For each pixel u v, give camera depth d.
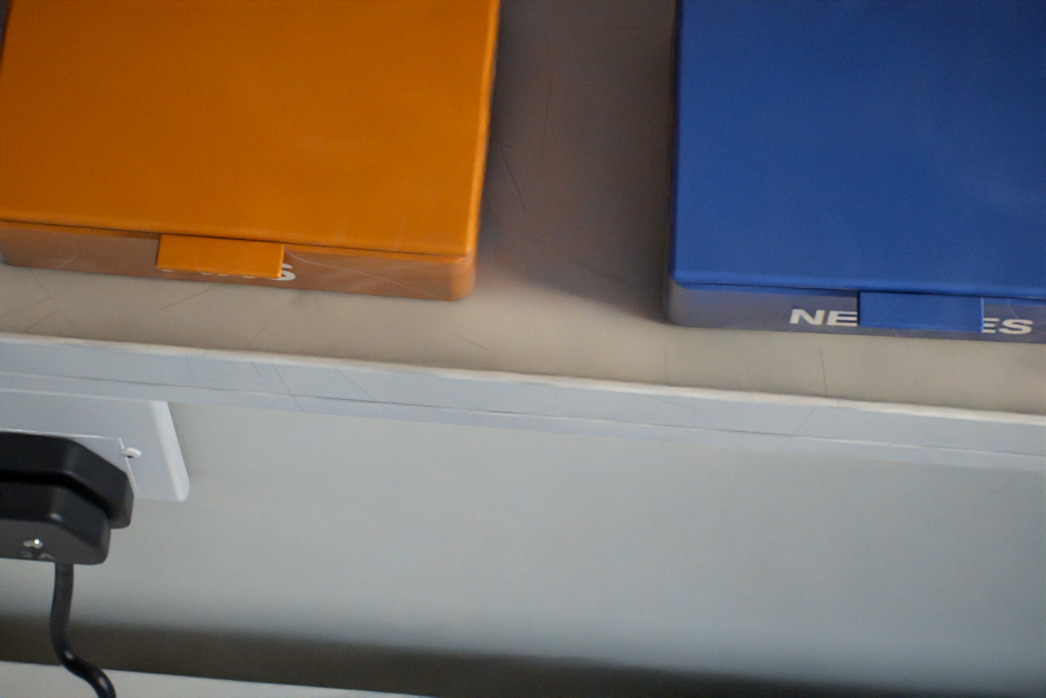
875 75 0.479
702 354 0.484
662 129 0.500
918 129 0.476
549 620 0.993
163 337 0.484
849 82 0.479
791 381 0.483
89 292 0.487
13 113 0.475
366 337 0.485
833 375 0.483
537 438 0.834
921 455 0.482
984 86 0.479
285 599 0.996
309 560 0.954
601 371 0.483
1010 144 0.475
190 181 0.471
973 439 0.474
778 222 0.469
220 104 0.476
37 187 0.470
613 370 0.483
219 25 0.481
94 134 0.474
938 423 0.468
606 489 0.869
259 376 0.474
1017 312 0.472
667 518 0.888
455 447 0.847
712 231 0.468
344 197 0.470
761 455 0.832
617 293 0.488
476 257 0.482
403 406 0.481
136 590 1.000
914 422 0.469
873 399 0.482
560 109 0.501
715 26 0.482
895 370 0.483
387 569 0.956
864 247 0.468
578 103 0.501
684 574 0.936
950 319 0.465
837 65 0.480
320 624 1.019
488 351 0.484
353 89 0.477
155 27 0.481
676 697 1.067
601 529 0.902
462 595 0.975
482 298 0.488
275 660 1.065
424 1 0.483
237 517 0.920
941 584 0.924
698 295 0.472
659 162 0.497
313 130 0.474
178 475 0.865
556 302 0.487
